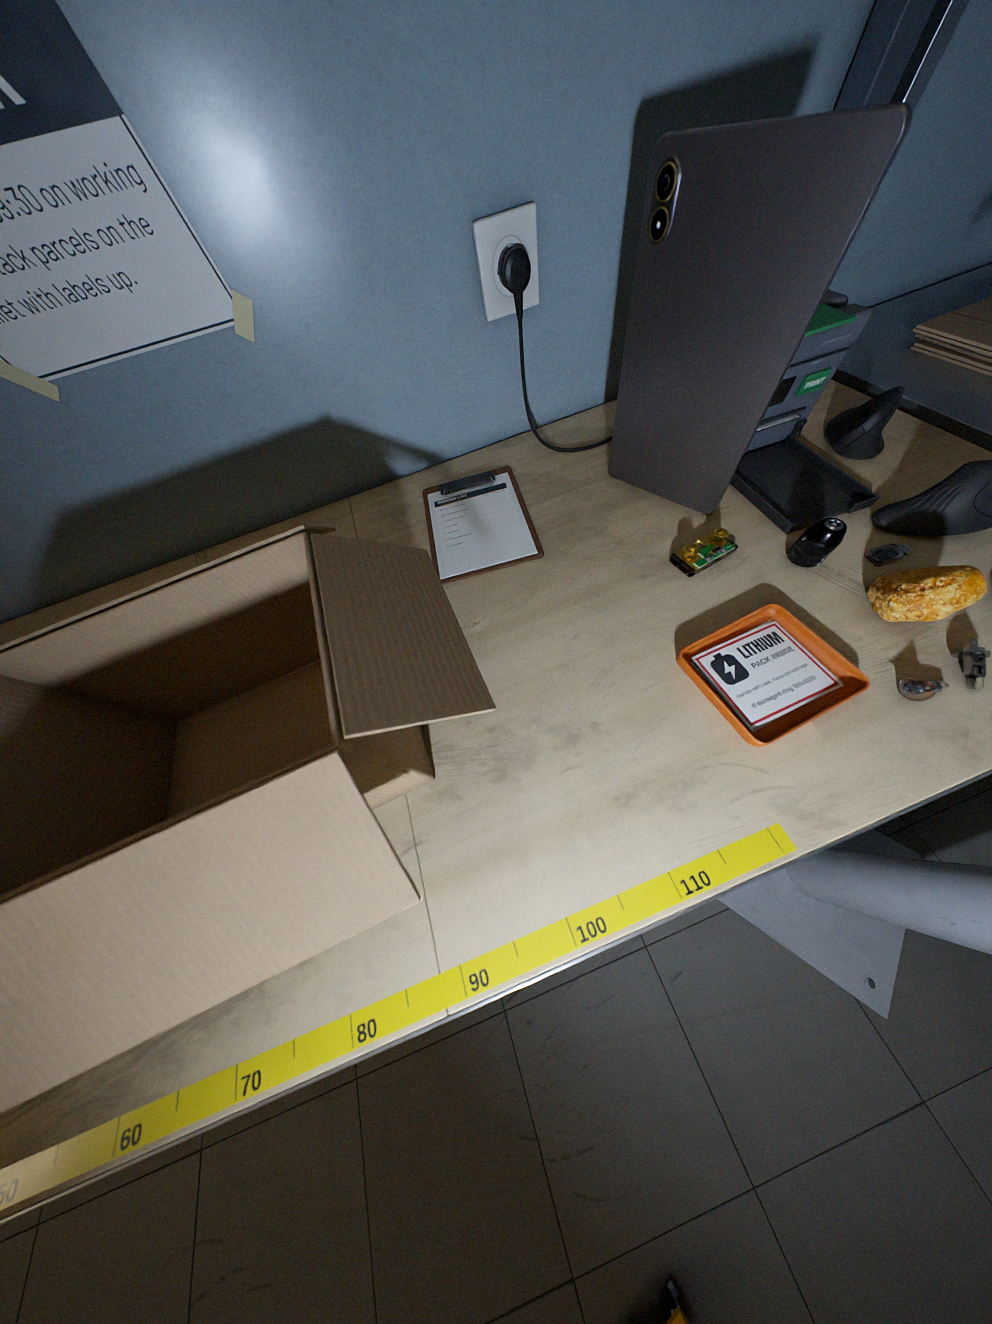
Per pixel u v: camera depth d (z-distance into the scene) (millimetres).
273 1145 821
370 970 258
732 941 878
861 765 276
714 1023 812
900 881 616
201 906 173
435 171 345
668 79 349
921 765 270
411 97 308
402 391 488
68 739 290
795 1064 763
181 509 511
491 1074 826
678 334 326
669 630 362
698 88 360
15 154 269
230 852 172
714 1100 756
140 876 167
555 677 354
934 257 603
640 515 452
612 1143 747
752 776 283
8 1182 230
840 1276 632
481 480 528
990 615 319
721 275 278
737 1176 702
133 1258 767
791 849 256
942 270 628
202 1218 781
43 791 262
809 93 391
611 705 331
